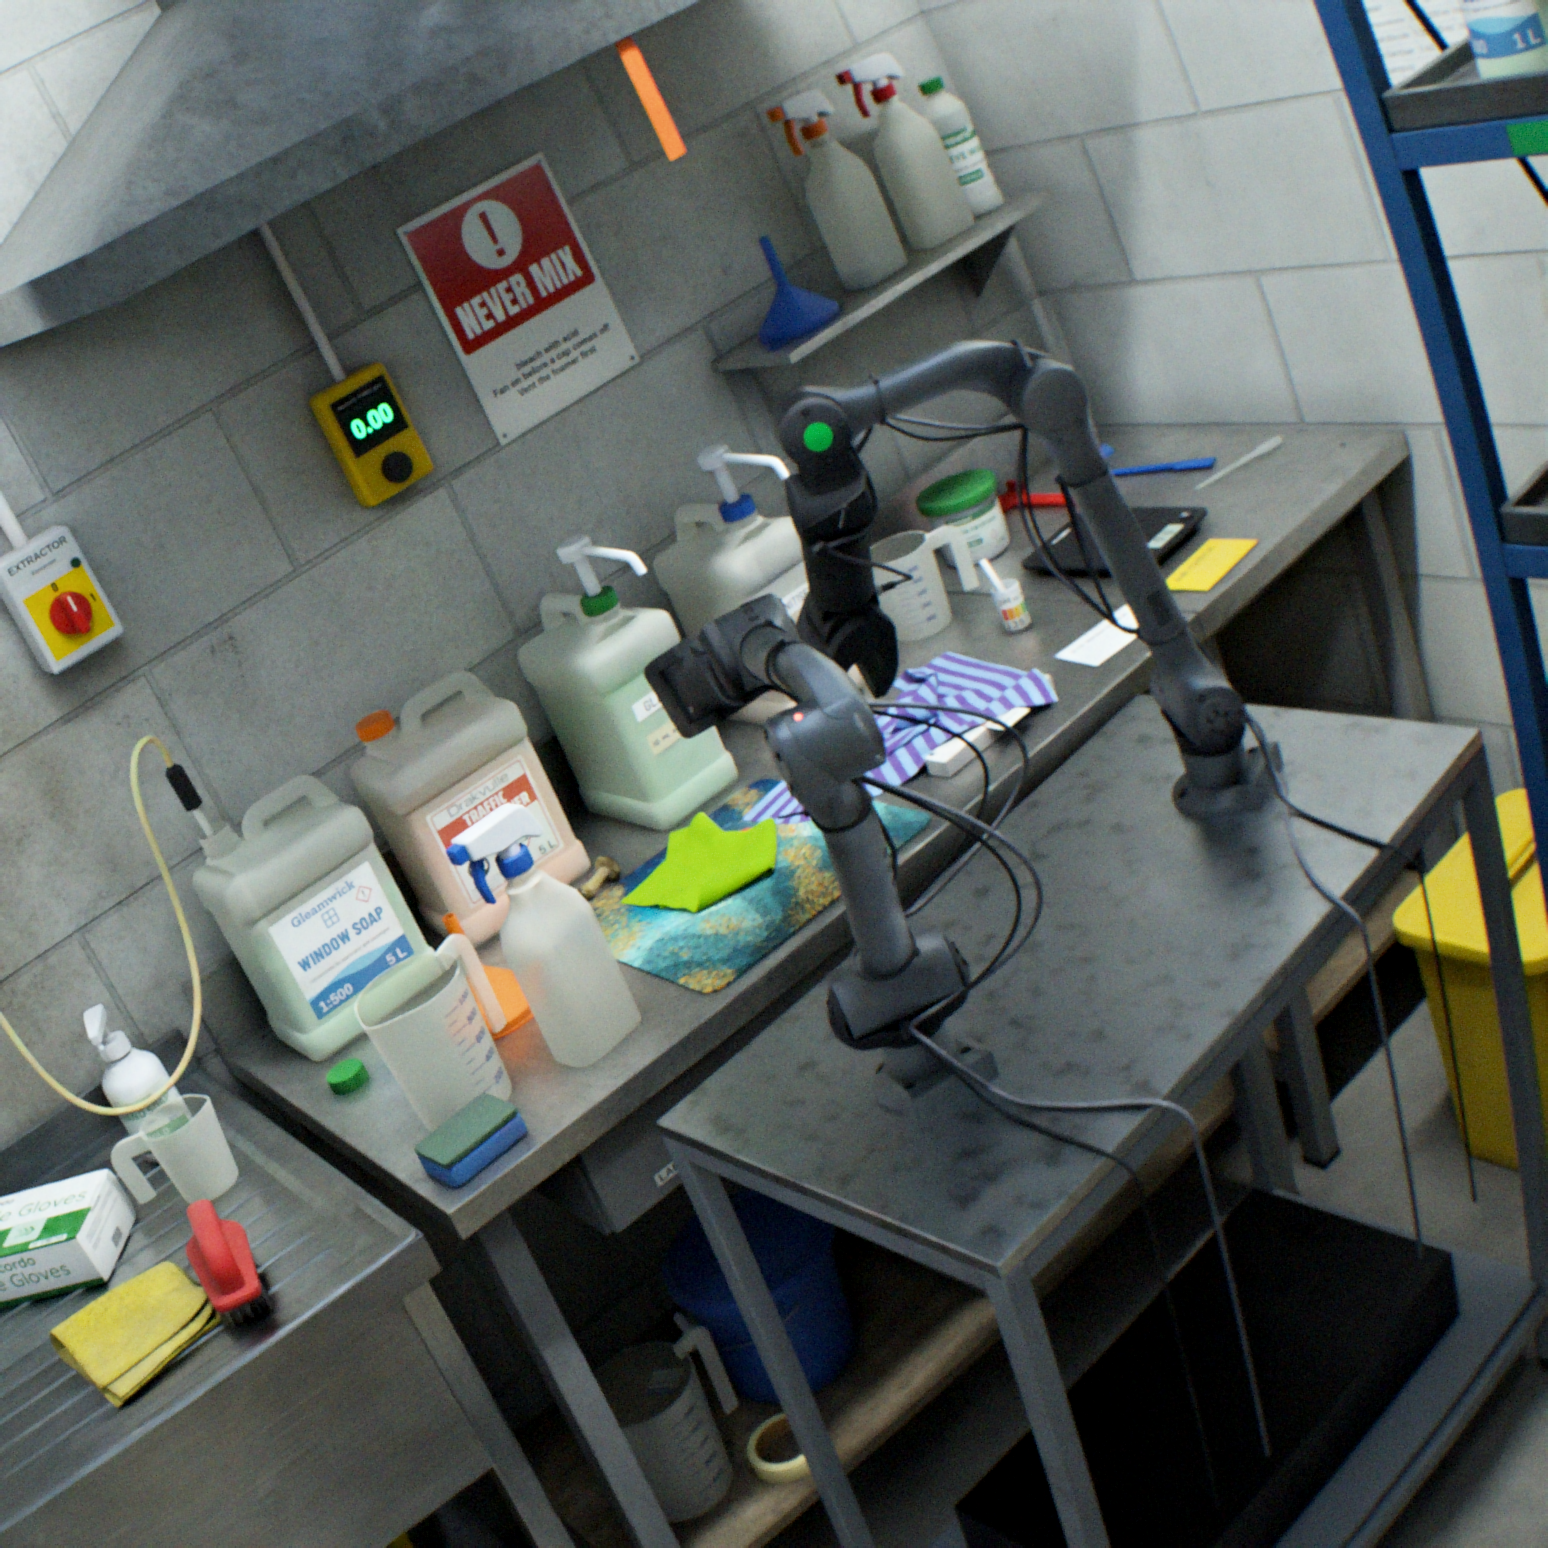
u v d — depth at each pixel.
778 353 2.243
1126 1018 1.488
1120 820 1.748
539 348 2.285
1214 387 2.338
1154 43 2.081
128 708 2.187
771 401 2.398
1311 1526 1.693
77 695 2.163
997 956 1.429
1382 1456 1.708
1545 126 1.234
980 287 2.494
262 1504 1.733
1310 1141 2.300
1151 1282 2.323
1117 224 2.328
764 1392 2.252
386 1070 2.042
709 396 2.384
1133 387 2.483
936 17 2.392
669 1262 2.302
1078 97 2.253
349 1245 1.789
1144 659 1.943
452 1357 1.795
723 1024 1.812
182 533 2.173
